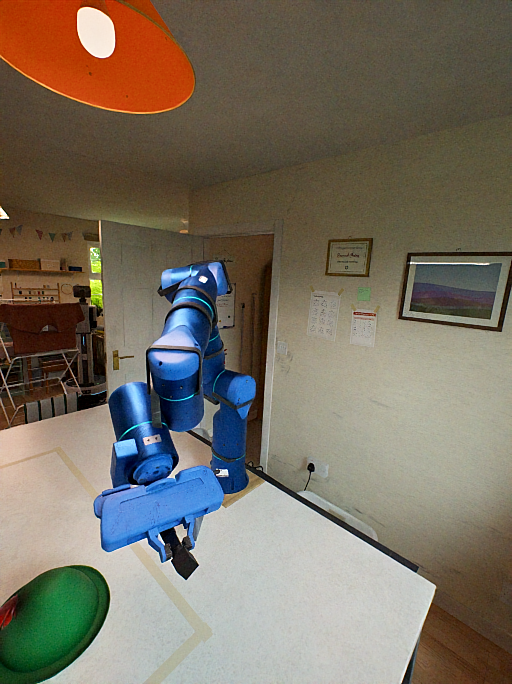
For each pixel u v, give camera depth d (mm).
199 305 721
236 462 1114
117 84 725
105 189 2868
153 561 846
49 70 662
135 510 501
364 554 905
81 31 561
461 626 1596
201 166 2113
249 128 1533
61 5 604
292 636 687
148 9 497
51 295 4526
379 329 1748
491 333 1408
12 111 1495
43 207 3933
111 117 1500
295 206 2026
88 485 1127
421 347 1612
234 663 633
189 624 699
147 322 2453
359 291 1800
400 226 1614
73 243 4662
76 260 4731
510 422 1399
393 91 1176
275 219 2127
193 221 2746
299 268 2059
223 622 707
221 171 2192
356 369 1868
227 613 726
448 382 1547
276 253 2154
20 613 609
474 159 1379
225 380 1065
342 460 2005
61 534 915
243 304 3346
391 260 1663
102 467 1234
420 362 1623
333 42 951
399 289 1652
